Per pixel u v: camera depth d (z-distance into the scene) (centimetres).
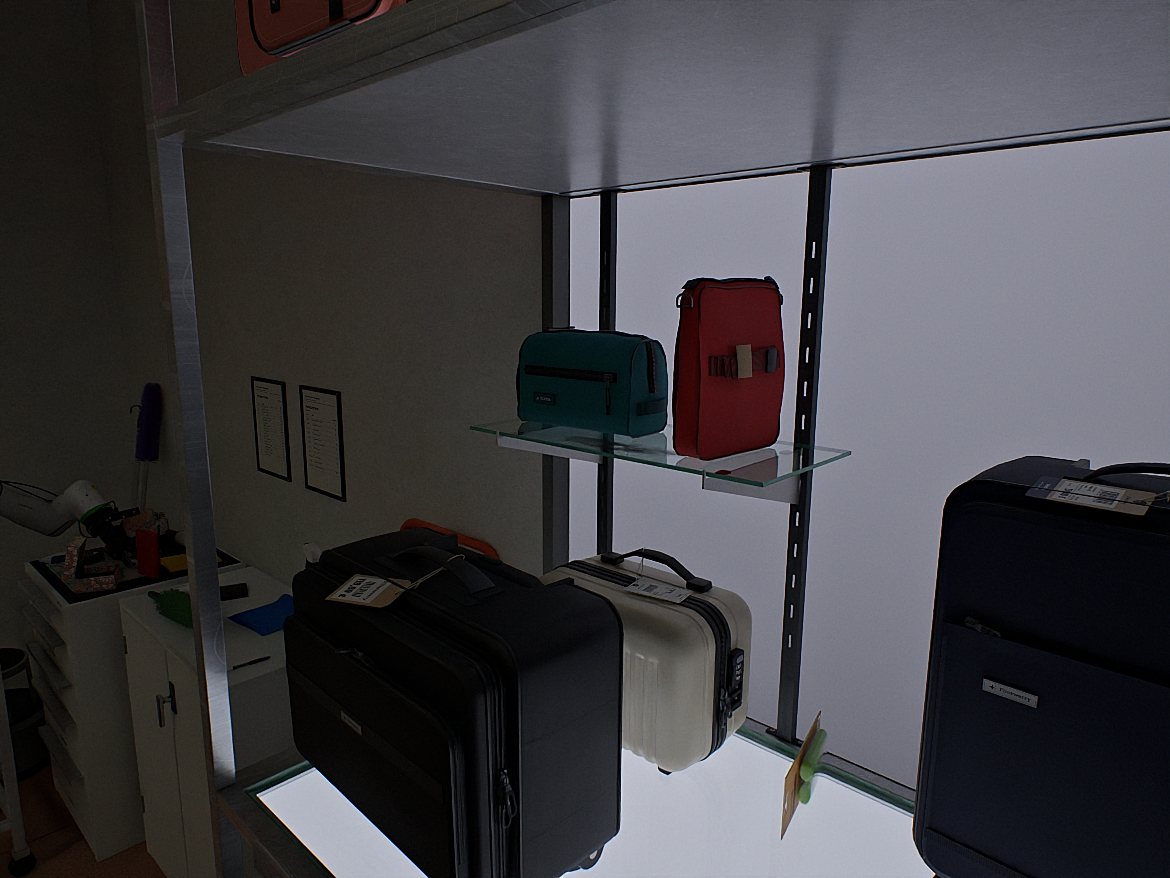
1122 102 71.6
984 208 93.6
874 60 59.6
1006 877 76.1
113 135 313.8
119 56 297.3
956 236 96.2
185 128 85.6
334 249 204.7
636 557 140.9
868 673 112.1
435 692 77.2
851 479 110.0
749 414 104.1
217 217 253.7
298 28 74.8
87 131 321.1
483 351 166.9
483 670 74.7
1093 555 68.1
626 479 140.1
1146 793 66.6
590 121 81.1
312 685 94.1
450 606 83.9
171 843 231.8
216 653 105.3
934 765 80.3
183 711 206.5
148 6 89.3
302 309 221.4
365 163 108.1
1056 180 88.1
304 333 222.4
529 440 117.2
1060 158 87.5
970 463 98.5
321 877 92.2
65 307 323.6
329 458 220.8
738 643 113.2
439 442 182.8
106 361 337.4
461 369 173.2
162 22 90.5
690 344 96.6
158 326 306.2
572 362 119.2
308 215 211.9
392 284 187.9
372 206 189.5
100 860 248.9
